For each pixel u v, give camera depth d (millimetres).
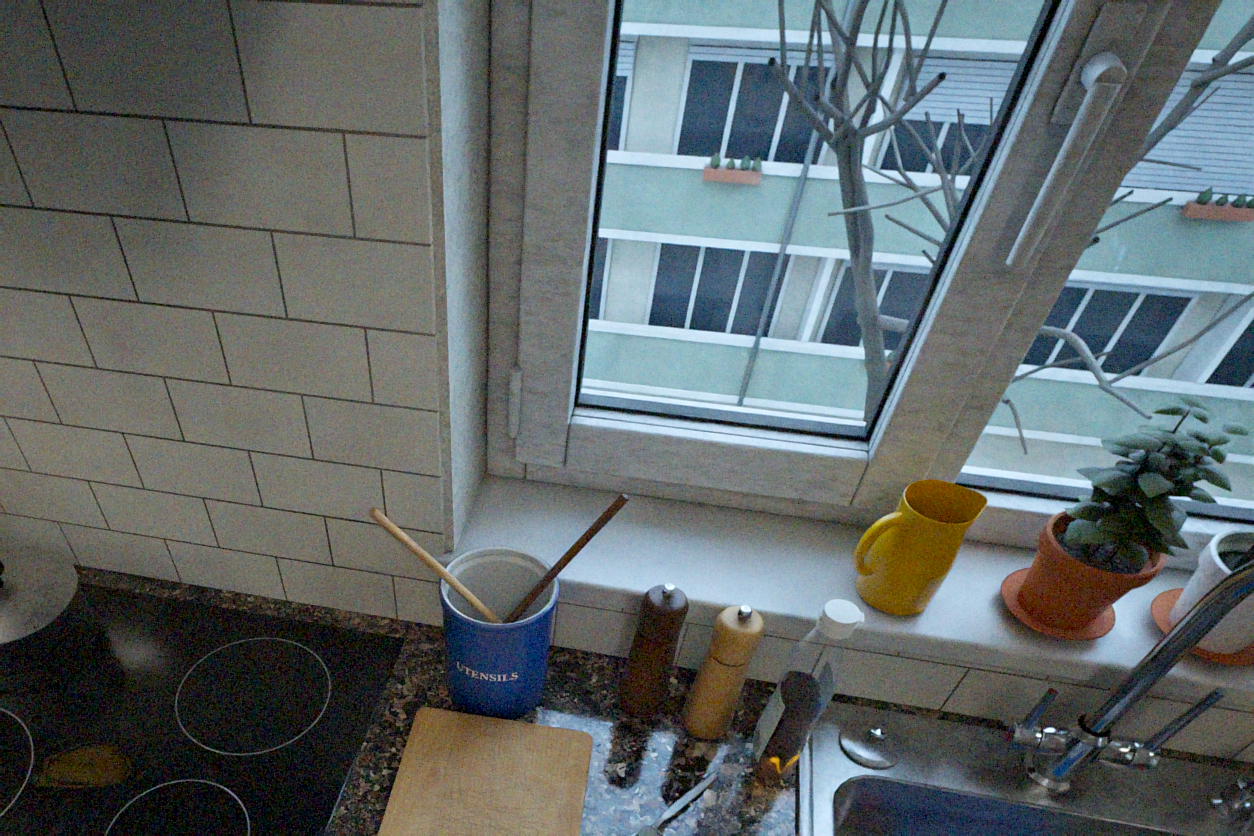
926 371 778
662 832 842
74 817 855
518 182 756
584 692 958
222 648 1001
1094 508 756
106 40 608
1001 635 842
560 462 954
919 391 794
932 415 809
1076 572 771
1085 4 566
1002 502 895
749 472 906
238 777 884
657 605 810
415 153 617
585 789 851
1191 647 704
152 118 643
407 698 956
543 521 964
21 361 860
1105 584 764
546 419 915
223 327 771
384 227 665
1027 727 829
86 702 951
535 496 993
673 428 904
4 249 763
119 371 839
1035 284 720
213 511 964
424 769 867
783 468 892
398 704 951
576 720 933
